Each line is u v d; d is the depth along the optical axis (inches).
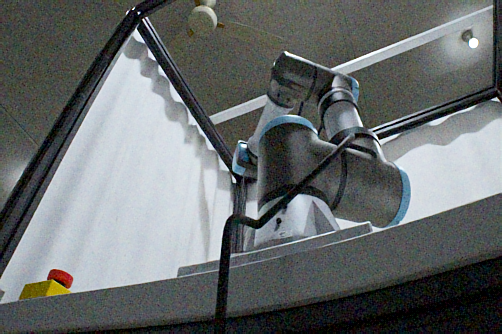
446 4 98.19
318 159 15.94
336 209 16.28
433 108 51.49
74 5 101.17
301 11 101.64
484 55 108.08
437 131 51.11
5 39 108.39
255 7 101.27
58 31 106.57
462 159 45.64
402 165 49.82
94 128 32.24
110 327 10.51
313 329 8.14
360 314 7.78
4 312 12.98
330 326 8.01
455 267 7.46
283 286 8.84
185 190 44.94
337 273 8.43
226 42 108.42
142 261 32.32
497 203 7.64
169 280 10.63
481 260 7.29
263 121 26.72
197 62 113.00
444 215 8.12
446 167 45.95
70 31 106.58
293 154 15.58
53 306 11.98
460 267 7.46
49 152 23.65
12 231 19.34
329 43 107.71
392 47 46.06
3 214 19.67
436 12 99.91
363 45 107.73
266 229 12.59
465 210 7.93
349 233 9.57
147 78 43.83
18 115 129.37
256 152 27.51
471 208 7.89
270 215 10.60
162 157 42.42
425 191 44.67
